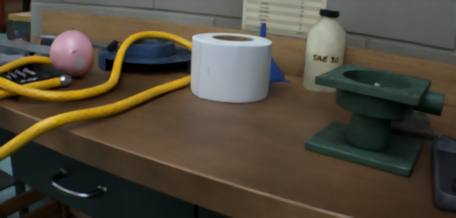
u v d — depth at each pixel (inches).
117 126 24.37
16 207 48.43
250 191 18.19
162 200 23.56
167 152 21.34
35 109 26.17
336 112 29.74
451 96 33.37
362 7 36.35
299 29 39.65
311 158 21.70
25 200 49.67
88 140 22.57
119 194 25.25
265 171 19.94
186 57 38.99
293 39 39.41
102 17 50.38
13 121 26.09
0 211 46.14
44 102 27.70
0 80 27.23
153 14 47.55
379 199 17.65
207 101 30.36
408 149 22.23
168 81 35.18
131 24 48.38
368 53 36.26
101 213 26.60
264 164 20.69
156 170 20.57
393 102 20.12
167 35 40.08
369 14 36.19
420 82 21.93
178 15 46.01
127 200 25.02
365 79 24.05
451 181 19.19
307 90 35.23
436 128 27.52
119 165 21.79
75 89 31.22
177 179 20.03
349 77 23.64
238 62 29.46
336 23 34.08
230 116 27.46
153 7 47.42
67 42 32.48
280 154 21.99
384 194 18.11
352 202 17.36
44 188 29.35
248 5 41.65
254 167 20.30
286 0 39.61
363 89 19.96
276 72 37.60
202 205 19.66
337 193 18.11
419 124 27.16
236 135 24.26
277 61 40.71
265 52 30.33
